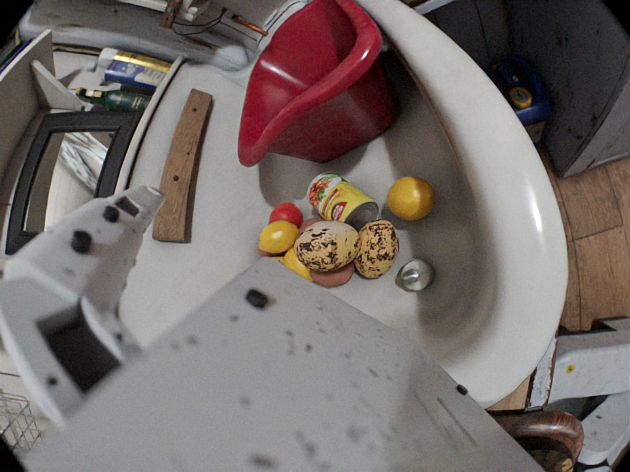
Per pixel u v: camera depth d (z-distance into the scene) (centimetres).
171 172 32.2
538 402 5.9
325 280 29.4
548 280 6.0
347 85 16.2
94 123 21.3
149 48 27.9
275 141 27.8
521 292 7.0
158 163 32.8
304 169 45.8
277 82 40.7
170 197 31.6
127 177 26.4
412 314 24.4
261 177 50.5
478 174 9.4
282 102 40.8
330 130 27.8
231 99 47.7
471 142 9.4
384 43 25.0
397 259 28.4
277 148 30.1
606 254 25.7
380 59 30.8
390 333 6.8
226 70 47.2
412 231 27.1
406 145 28.0
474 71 8.5
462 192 18.5
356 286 33.0
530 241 6.9
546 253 6.2
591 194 31.4
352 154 36.1
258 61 36.4
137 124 28.0
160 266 30.5
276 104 39.4
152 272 29.2
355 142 32.5
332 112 23.6
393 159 29.8
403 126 28.3
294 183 47.9
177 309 30.5
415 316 23.7
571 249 40.3
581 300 33.8
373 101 22.7
